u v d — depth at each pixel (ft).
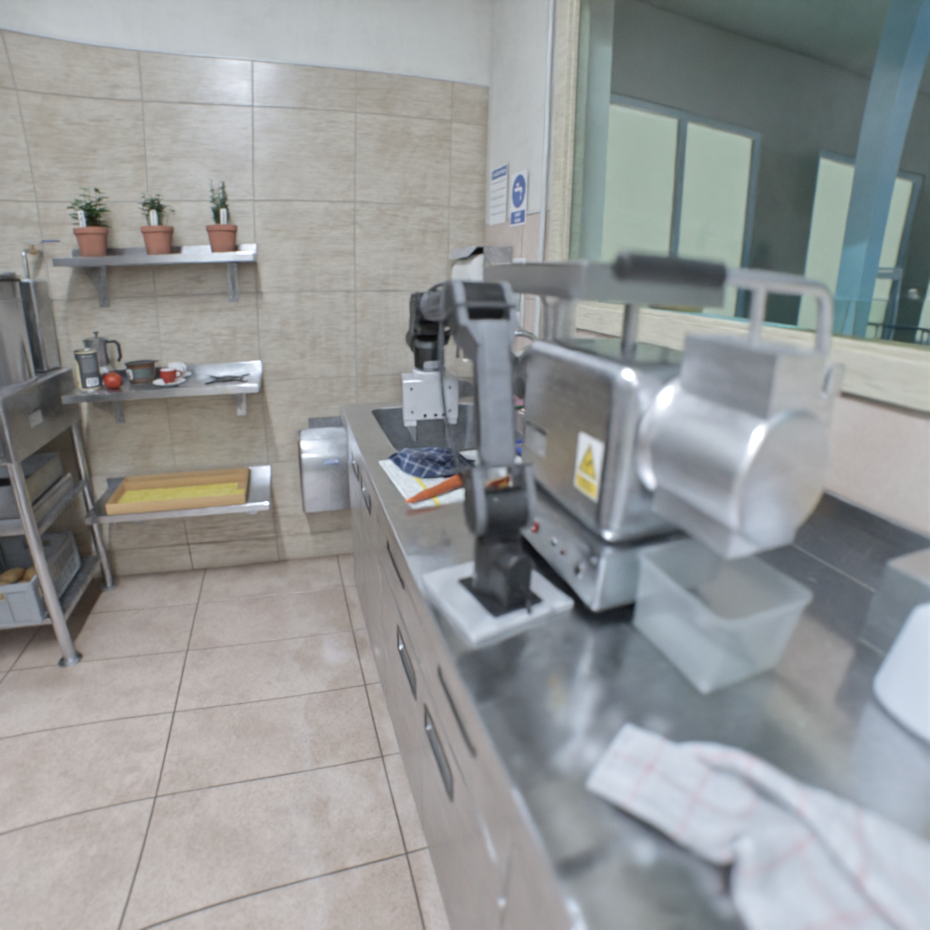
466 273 6.642
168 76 5.547
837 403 2.597
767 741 1.529
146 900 3.213
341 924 3.146
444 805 2.600
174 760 4.299
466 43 6.532
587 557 2.187
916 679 1.525
